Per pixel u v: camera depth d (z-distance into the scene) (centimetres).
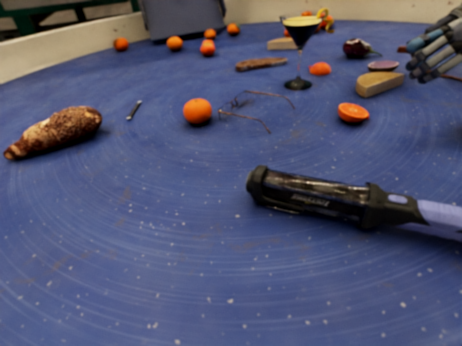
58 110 84.5
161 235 42.3
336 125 61.9
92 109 67.0
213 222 43.3
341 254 36.6
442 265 34.2
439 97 67.0
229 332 30.5
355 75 82.7
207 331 30.8
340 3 137.6
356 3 134.0
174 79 95.6
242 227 41.9
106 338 31.4
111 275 37.7
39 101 92.0
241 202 46.1
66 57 130.5
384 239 37.8
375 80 71.3
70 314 34.0
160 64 110.9
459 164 47.9
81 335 31.9
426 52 43.3
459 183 44.5
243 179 50.6
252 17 153.8
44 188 54.5
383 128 59.0
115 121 74.6
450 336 28.4
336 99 71.7
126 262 39.1
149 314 33.0
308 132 60.8
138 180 53.5
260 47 115.5
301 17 74.2
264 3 150.2
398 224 36.4
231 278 35.6
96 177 55.6
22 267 40.2
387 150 53.0
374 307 31.1
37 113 84.2
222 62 104.9
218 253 38.7
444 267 33.9
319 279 34.3
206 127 67.0
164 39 144.6
